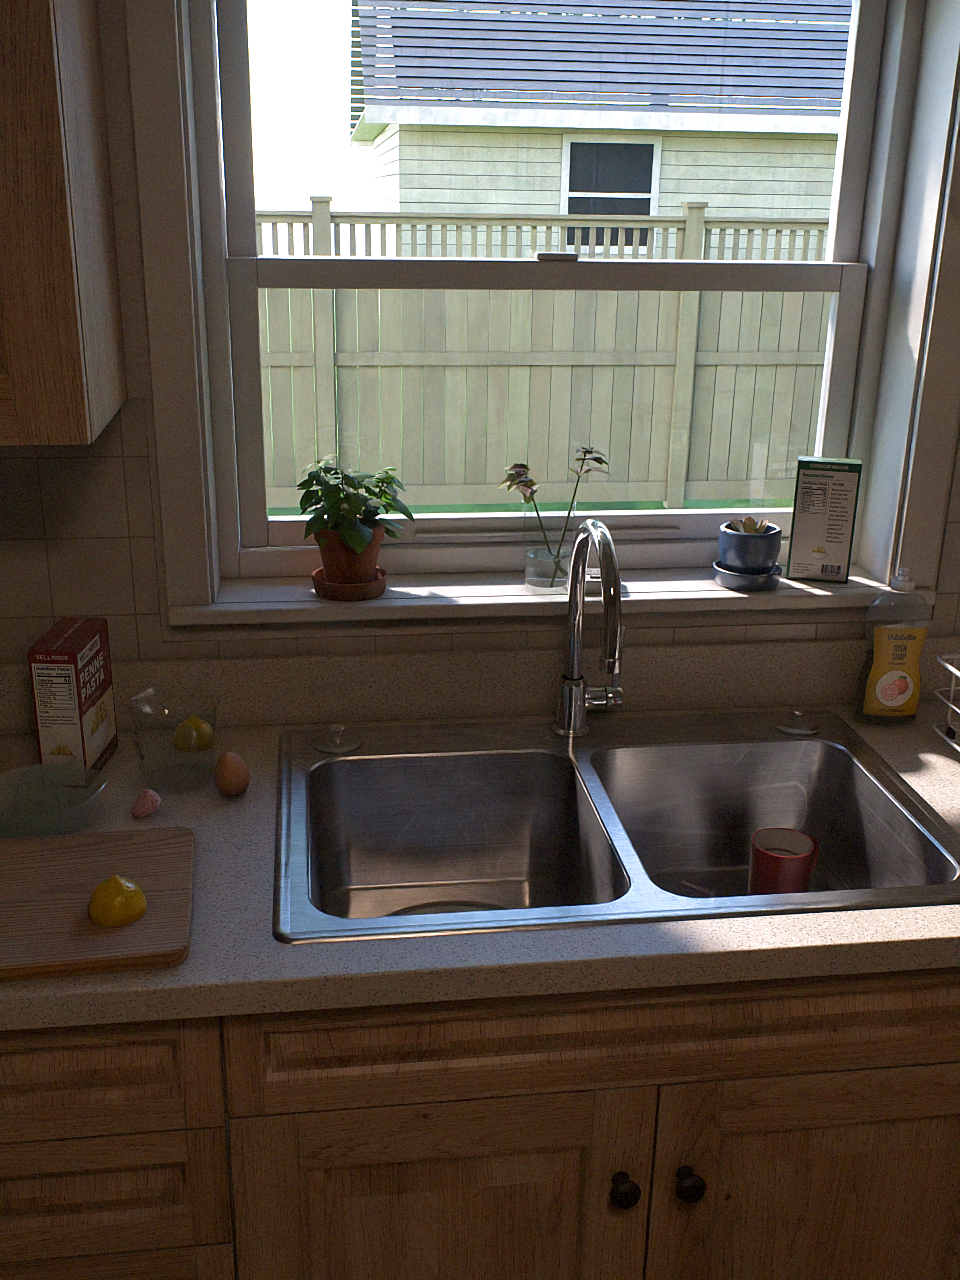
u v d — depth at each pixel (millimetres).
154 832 1440
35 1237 1309
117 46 1480
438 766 1695
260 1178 1321
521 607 1748
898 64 1709
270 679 1750
